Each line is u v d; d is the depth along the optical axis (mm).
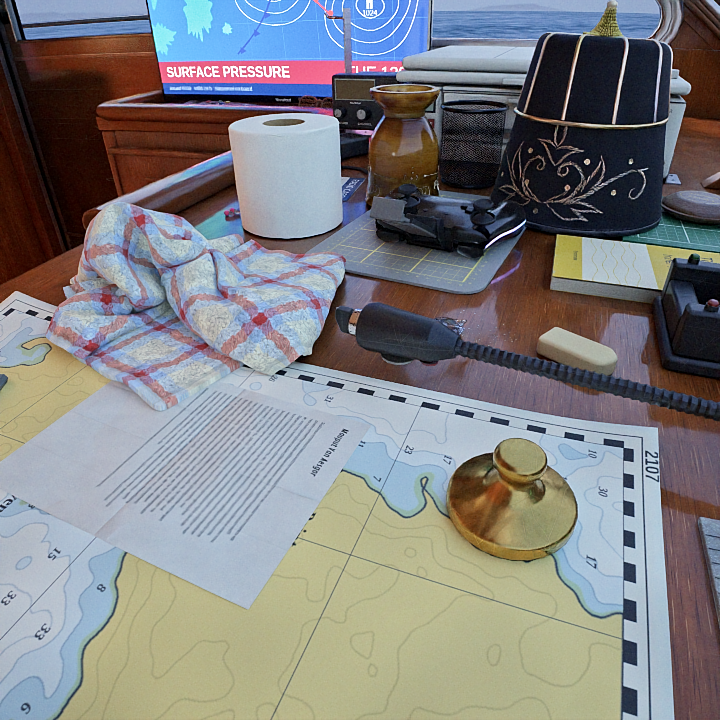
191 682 191
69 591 222
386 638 204
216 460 287
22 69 1828
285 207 536
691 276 384
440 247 503
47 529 249
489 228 481
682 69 1136
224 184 708
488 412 317
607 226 535
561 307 424
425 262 494
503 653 198
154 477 277
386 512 256
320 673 194
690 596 215
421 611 213
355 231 564
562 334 363
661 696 183
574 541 240
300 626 209
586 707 181
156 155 1254
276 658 198
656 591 217
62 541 243
